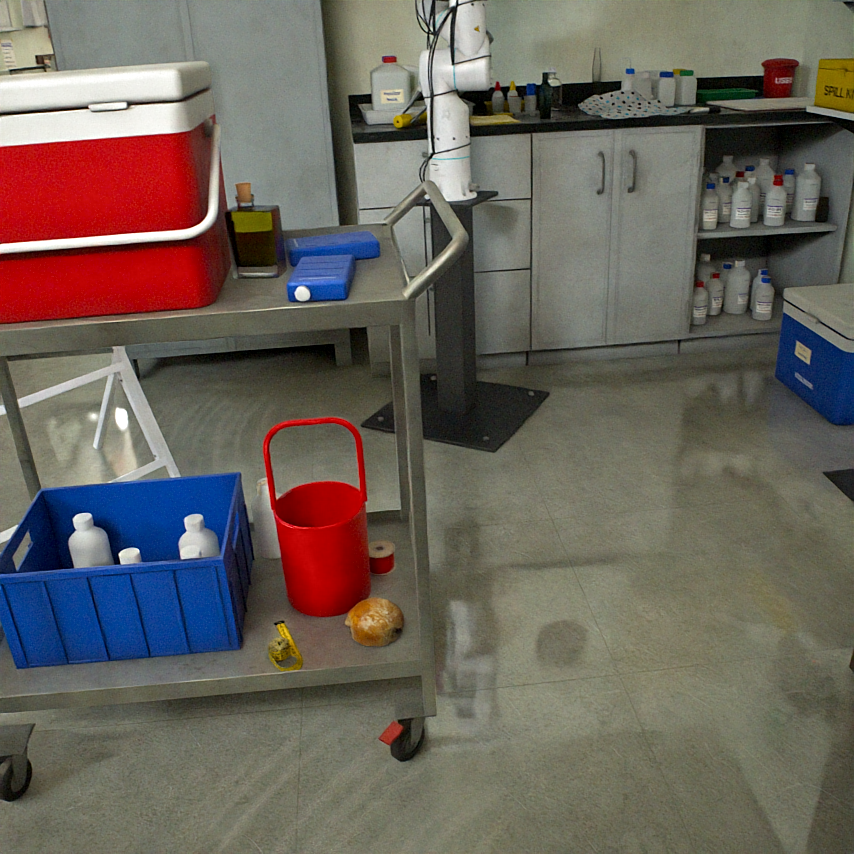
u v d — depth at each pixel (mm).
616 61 3316
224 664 1478
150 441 2431
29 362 3569
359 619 1505
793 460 2491
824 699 1624
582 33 3261
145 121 1131
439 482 2475
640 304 3135
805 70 3362
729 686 1672
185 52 2802
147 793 1498
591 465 2524
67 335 1139
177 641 1491
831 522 2183
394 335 1687
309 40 2824
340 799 1471
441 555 2138
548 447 2642
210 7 2752
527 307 3098
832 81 2698
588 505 2321
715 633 1818
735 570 2019
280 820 1436
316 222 3086
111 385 2550
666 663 1742
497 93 3209
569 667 1747
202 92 1296
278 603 1630
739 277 3337
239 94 2875
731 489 2359
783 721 1580
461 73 2394
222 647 1506
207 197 1260
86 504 1687
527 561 2097
